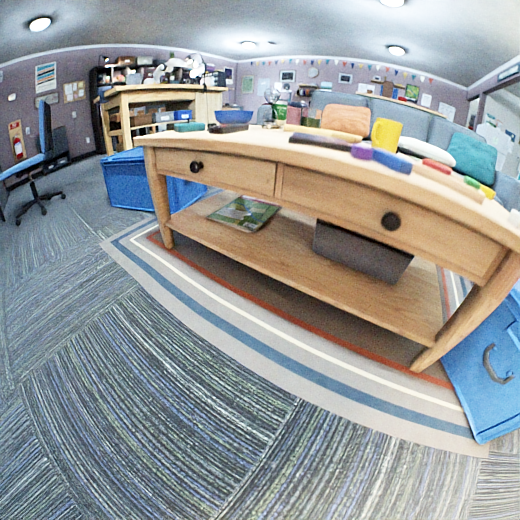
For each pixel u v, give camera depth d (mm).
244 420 373
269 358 502
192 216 799
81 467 187
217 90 1993
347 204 367
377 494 220
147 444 290
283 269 585
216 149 411
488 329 333
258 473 279
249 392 428
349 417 379
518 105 1445
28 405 231
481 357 336
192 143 436
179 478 247
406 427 338
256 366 482
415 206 299
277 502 228
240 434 346
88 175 1864
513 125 1749
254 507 217
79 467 184
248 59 4812
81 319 503
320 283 550
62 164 2461
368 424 361
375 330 581
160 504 188
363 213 359
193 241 887
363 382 449
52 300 528
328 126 1394
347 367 485
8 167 1632
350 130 1334
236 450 317
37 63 1117
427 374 448
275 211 845
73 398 312
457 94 2748
